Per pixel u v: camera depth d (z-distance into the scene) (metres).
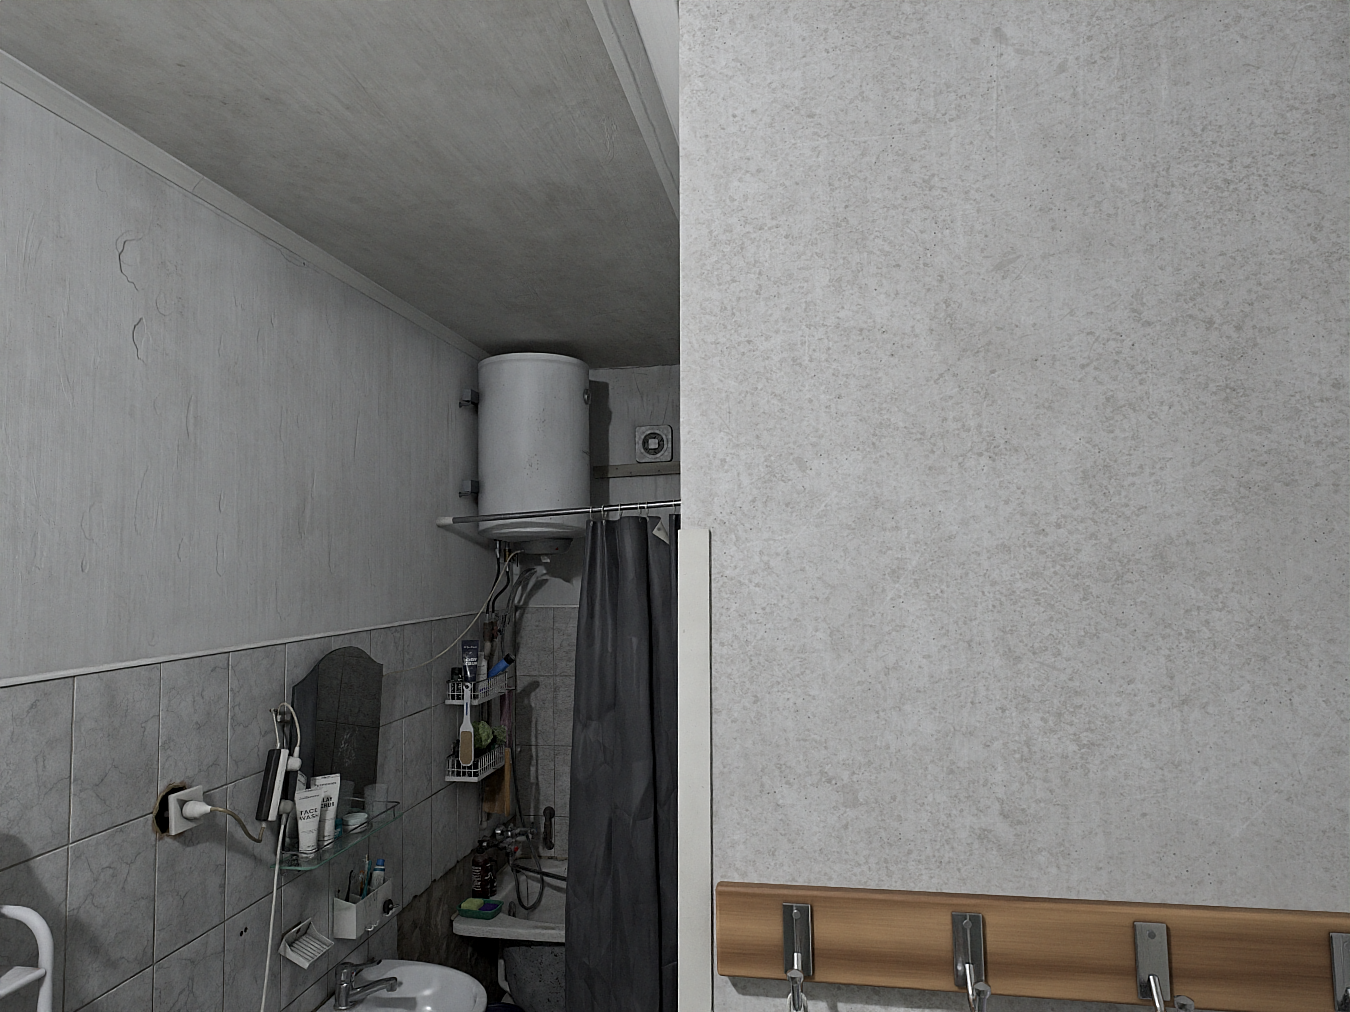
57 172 1.542
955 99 0.690
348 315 2.495
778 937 0.656
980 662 0.657
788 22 0.719
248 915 1.975
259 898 2.015
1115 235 0.661
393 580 2.711
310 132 1.689
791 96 0.715
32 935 1.440
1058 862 0.638
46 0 1.287
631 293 2.730
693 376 0.714
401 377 2.803
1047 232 0.670
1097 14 0.674
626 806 2.809
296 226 2.151
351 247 2.298
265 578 2.087
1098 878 0.632
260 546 2.071
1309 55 0.644
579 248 2.334
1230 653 0.627
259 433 2.080
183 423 1.831
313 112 1.615
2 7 1.301
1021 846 0.643
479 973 3.277
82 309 1.586
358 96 1.563
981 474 0.667
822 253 0.701
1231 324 0.641
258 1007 2.000
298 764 2.060
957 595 0.664
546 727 3.688
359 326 2.553
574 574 3.721
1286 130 0.644
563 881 3.520
